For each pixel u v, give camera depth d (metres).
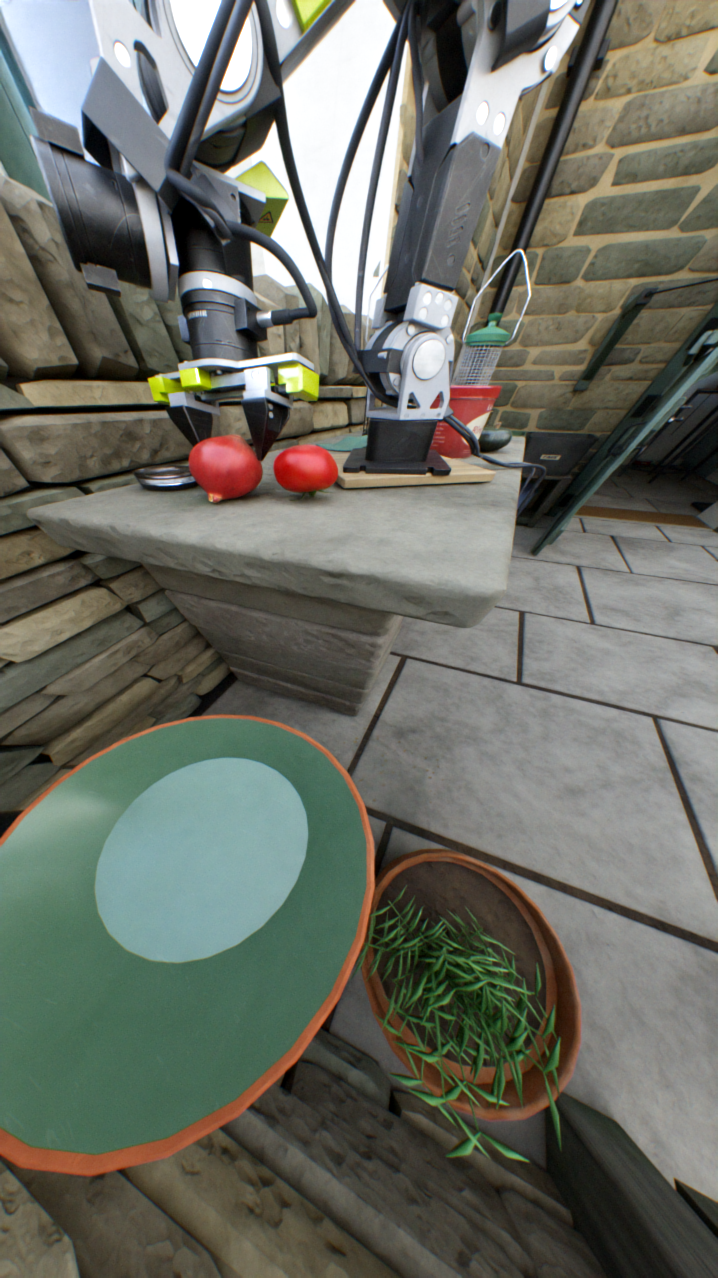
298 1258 0.219
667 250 1.164
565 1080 0.295
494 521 0.274
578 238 1.206
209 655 0.768
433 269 0.242
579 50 0.901
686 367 1.373
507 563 0.213
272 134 0.601
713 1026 0.426
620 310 1.322
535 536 1.847
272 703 0.859
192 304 0.220
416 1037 0.299
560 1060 0.307
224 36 0.127
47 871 0.171
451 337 0.289
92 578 0.426
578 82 0.933
